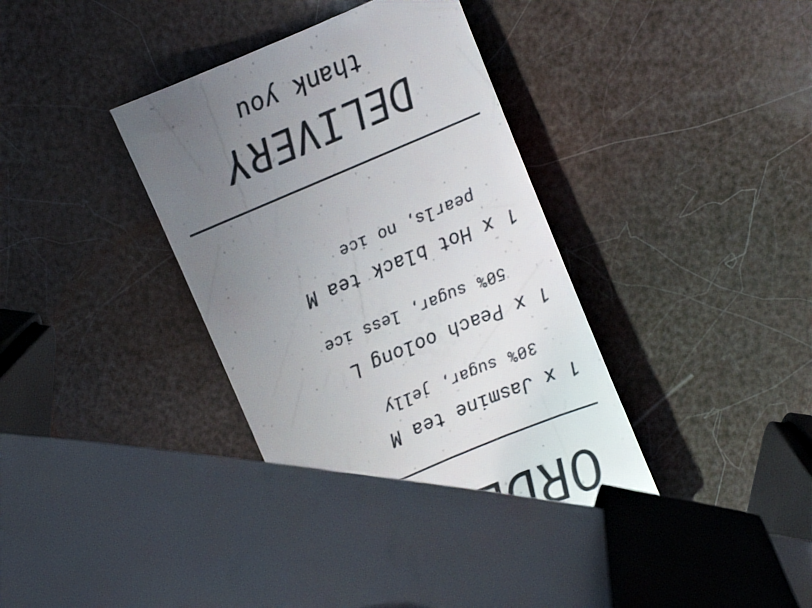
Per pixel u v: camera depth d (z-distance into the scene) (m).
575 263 0.213
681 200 0.212
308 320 0.211
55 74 0.206
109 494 0.084
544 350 0.211
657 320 0.214
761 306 0.214
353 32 0.206
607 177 0.211
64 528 0.079
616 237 0.212
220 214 0.208
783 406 0.216
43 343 0.150
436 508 0.087
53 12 0.205
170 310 0.211
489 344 0.212
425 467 0.215
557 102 0.209
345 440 0.213
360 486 0.089
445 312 0.212
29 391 0.147
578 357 0.210
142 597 0.072
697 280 0.214
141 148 0.204
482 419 0.214
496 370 0.213
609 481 0.213
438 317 0.212
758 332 0.215
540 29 0.208
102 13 0.206
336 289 0.211
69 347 0.211
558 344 0.211
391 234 0.210
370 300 0.211
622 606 0.073
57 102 0.207
